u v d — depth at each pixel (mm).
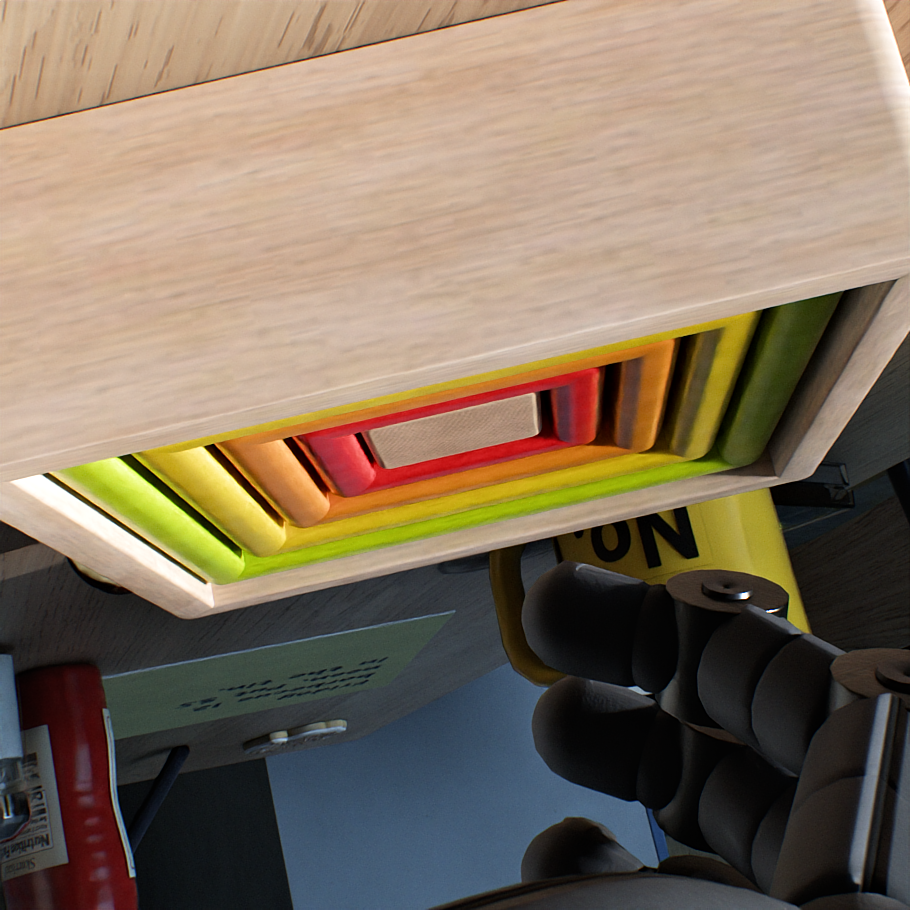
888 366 576
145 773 1459
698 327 287
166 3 246
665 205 261
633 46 268
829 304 286
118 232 265
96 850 769
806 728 131
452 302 259
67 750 777
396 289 260
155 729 1136
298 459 335
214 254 263
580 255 260
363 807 1706
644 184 262
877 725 119
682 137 263
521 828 1762
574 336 257
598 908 83
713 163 262
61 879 761
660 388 330
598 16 270
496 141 265
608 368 344
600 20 269
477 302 259
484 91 267
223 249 263
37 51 251
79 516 302
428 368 257
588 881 86
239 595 416
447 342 257
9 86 259
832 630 1428
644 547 525
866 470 771
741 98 265
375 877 1687
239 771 1797
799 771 134
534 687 1821
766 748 137
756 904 88
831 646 134
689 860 161
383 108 268
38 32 245
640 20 269
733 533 528
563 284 258
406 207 263
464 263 260
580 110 266
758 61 266
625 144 264
